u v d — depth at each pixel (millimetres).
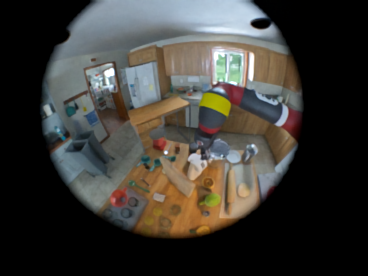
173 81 2640
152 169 630
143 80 2053
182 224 248
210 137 259
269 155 1075
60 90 953
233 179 422
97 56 1662
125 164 1530
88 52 1312
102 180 1084
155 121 1374
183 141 2083
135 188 490
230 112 1770
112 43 1457
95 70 3709
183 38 1956
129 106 3114
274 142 1061
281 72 1000
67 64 986
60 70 869
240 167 527
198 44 1651
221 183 464
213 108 212
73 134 1265
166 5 614
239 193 332
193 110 2106
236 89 287
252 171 446
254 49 1161
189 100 2032
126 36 1347
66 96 1105
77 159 812
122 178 1223
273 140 1114
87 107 1657
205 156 318
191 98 1994
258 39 1153
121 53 2381
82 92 1478
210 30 1401
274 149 1002
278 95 1310
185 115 2304
